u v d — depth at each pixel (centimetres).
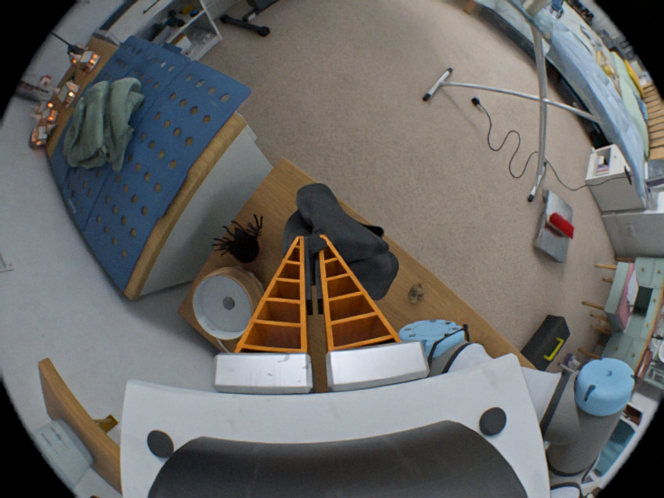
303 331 7.4
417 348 6.6
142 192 37.5
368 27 120.6
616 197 103.0
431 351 26.7
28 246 20.1
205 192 45.3
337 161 123.8
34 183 27.7
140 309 42.5
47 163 36.9
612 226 121.0
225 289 42.2
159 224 38.3
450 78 123.3
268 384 5.8
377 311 8.0
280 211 46.7
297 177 46.6
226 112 37.5
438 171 125.2
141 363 31.6
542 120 81.1
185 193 38.3
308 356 6.5
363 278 19.2
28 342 11.7
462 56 122.7
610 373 9.8
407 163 124.7
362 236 18.3
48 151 35.7
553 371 133.3
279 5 118.0
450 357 25.7
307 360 6.4
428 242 126.4
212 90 120.1
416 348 6.6
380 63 122.0
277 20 118.8
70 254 32.3
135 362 30.5
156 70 36.4
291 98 121.8
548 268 129.3
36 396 8.1
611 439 50.3
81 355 21.0
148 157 37.3
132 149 37.1
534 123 125.6
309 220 15.1
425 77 123.0
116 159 34.6
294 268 9.8
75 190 36.7
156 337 40.2
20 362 8.3
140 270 38.5
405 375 6.1
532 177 126.8
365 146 123.8
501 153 125.7
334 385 5.9
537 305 130.0
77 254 34.6
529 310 129.9
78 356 20.3
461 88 123.7
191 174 38.2
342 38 120.7
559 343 109.7
